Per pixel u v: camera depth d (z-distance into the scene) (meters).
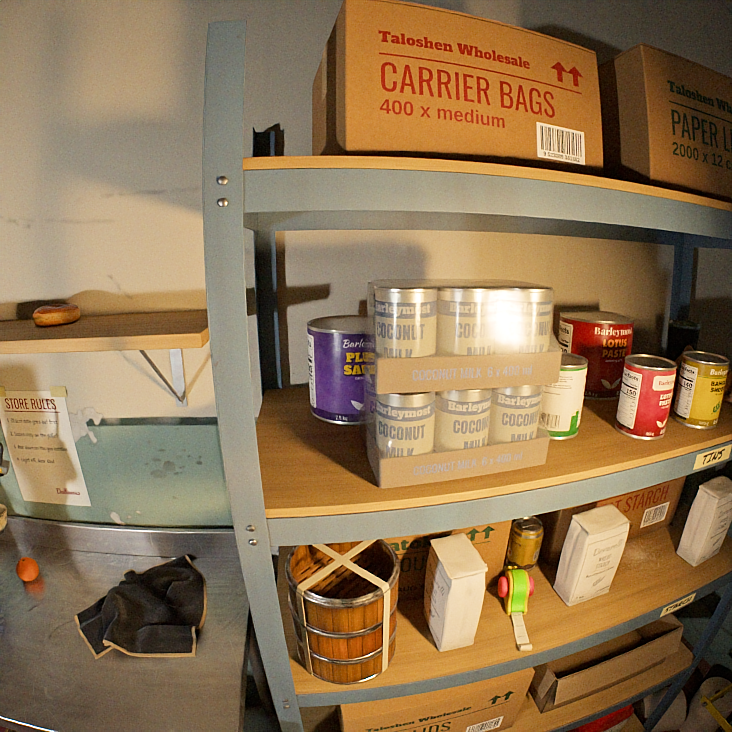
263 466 0.523
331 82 0.448
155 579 0.778
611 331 0.695
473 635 0.574
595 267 0.902
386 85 0.387
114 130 0.700
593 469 0.486
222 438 0.403
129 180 0.727
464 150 0.420
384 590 0.501
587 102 0.446
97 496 0.843
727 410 0.618
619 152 0.520
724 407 0.633
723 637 0.983
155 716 0.461
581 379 0.560
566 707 0.698
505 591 0.659
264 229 0.763
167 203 0.748
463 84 0.405
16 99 0.643
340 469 0.519
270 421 0.668
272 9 0.695
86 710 0.437
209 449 0.858
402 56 0.384
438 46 0.390
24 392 0.769
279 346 0.814
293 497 0.455
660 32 0.804
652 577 0.666
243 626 0.684
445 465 0.481
